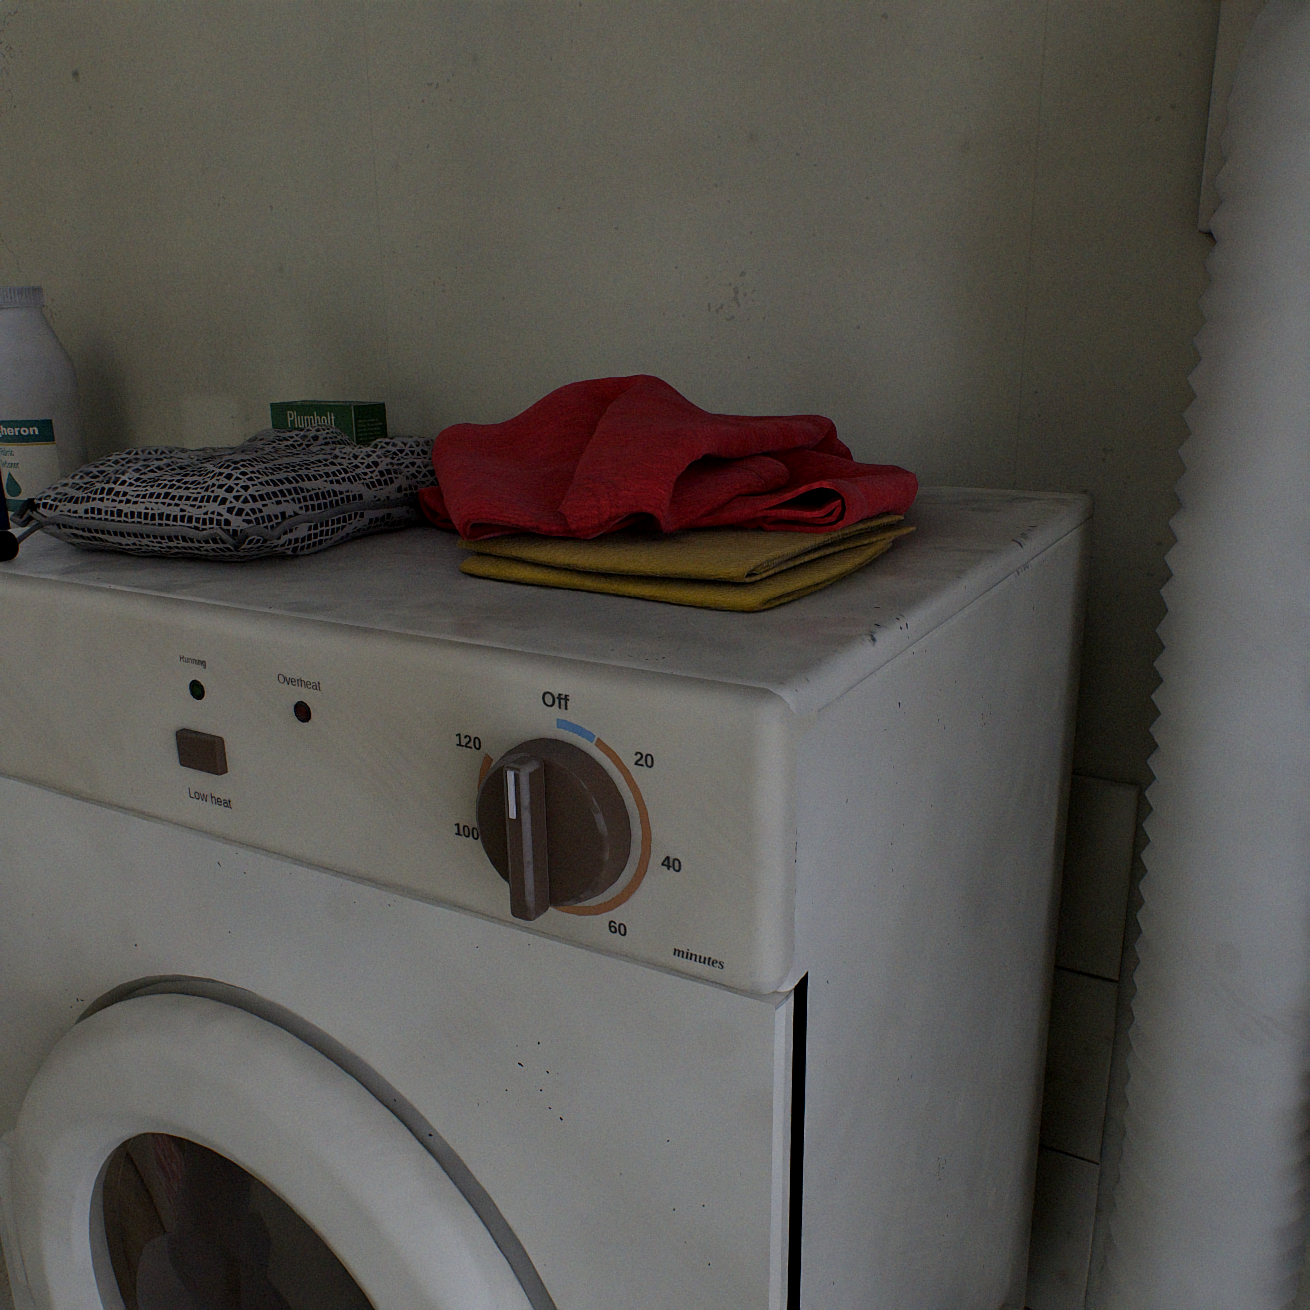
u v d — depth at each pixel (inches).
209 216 44.41
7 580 20.09
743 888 13.71
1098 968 33.58
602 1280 16.92
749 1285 15.50
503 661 14.87
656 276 35.62
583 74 35.22
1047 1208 36.29
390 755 16.16
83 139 46.88
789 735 13.28
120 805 19.83
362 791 16.62
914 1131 20.38
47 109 47.52
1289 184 20.42
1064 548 25.05
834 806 14.83
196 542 20.08
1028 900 26.58
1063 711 27.32
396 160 39.43
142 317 47.66
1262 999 23.57
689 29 33.23
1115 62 28.13
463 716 15.29
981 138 30.05
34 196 49.22
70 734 19.99
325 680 16.45
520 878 14.17
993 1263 28.61
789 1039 14.51
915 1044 19.70
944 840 19.63
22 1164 22.52
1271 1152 24.37
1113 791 32.14
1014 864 24.76
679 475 20.71
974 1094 24.24
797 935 14.29
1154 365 29.30
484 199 38.05
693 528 19.93
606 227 36.07
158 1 43.08
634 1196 16.18
